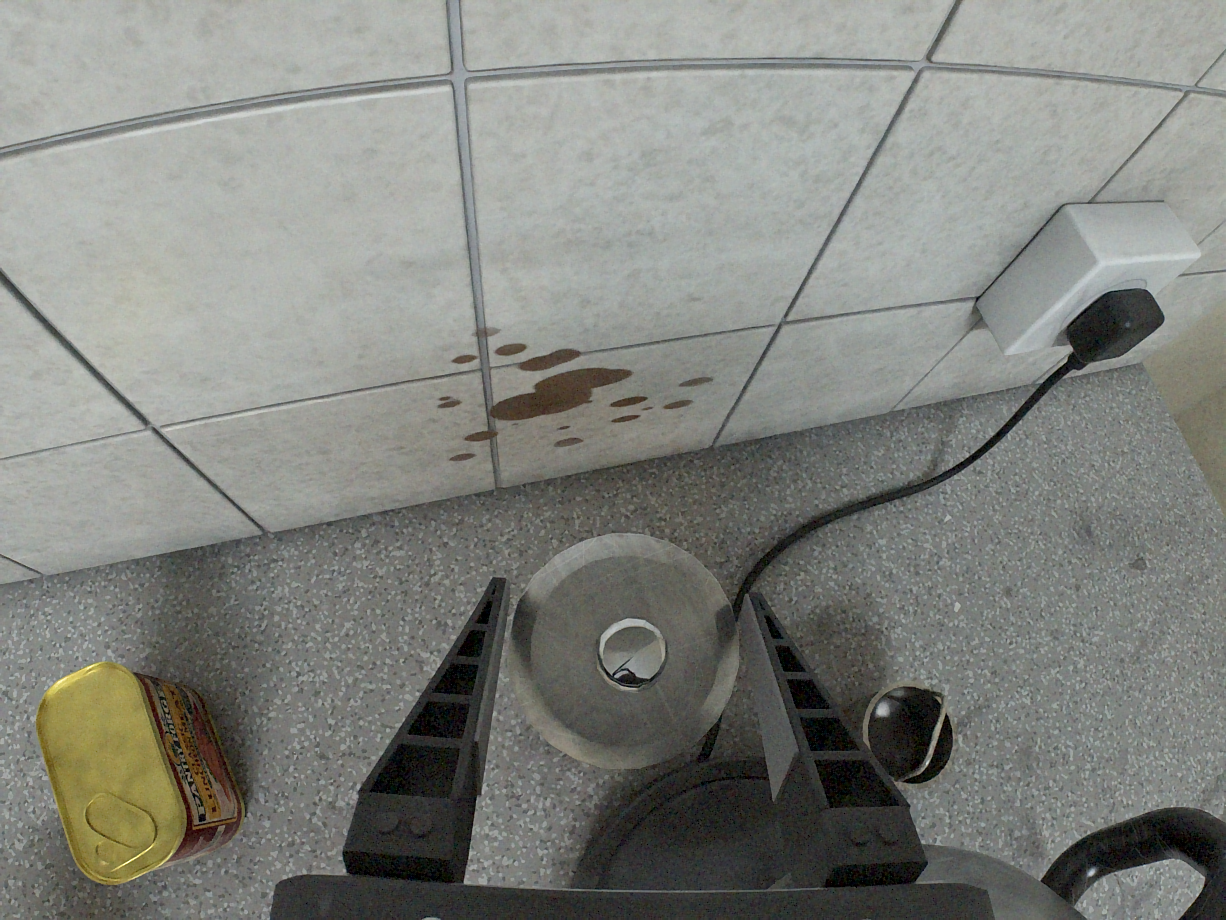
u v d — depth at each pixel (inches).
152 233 7.16
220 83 5.84
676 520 17.71
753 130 8.36
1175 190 12.06
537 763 14.80
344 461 13.64
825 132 8.69
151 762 10.92
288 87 6.13
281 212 7.53
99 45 5.06
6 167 5.71
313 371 10.55
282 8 5.39
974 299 14.52
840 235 11.01
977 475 19.59
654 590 7.56
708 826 14.02
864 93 8.18
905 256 12.11
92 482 11.54
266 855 13.15
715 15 6.70
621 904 4.00
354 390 11.55
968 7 7.18
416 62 6.32
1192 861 6.59
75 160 5.97
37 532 12.58
